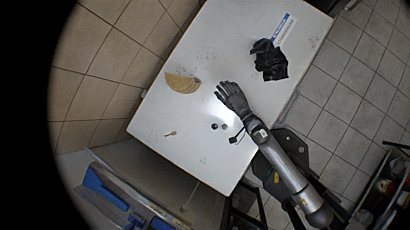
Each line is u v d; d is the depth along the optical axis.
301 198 0.553
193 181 1.074
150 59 0.848
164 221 0.513
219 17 0.865
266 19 0.864
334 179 1.709
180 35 0.977
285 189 1.014
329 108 1.734
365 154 1.718
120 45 0.620
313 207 0.537
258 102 0.850
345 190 1.705
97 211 0.480
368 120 1.729
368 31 1.762
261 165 1.465
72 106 0.542
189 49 0.860
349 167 1.713
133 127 0.847
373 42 1.758
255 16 0.865
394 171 1.500
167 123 0.847
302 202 0.551
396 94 1.738
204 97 0.851
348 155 1.718
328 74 1.747
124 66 0.703
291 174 0.579
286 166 0.589
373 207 1.529
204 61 0.857
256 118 0.648
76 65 0.482
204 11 0.866
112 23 0.530
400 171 1.468
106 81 0.650
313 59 1.752
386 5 1.774
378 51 1.754
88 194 0.507
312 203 0.541
